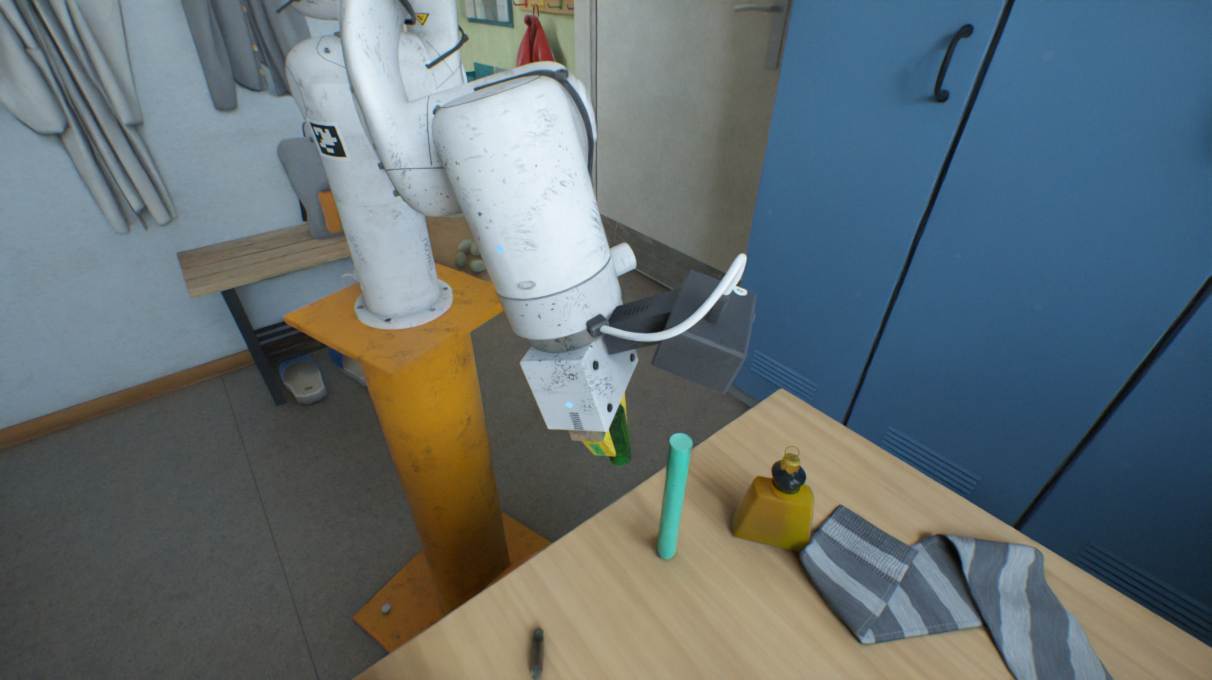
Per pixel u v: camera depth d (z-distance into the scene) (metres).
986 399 1.051
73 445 1.491
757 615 0.367
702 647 0.349
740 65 1.597
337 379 1.741
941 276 1.033
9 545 1.230
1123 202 0.791
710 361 0.281
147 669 1.014
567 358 0.311
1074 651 0.347
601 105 2.159
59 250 1.381
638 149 2.082
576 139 0.271
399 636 1.055
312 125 0.522
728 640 0.353
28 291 1.380
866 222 1.111
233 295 1.412
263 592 1.141
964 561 0.388
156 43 1.318
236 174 1.548
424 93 0.544
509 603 0.373
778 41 1.471
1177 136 0.724
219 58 1.339
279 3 1.372
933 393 1.132
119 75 1.283
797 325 1.351
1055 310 0.907
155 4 1.286
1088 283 0.858
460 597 0.995
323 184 1.513
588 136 0.305
